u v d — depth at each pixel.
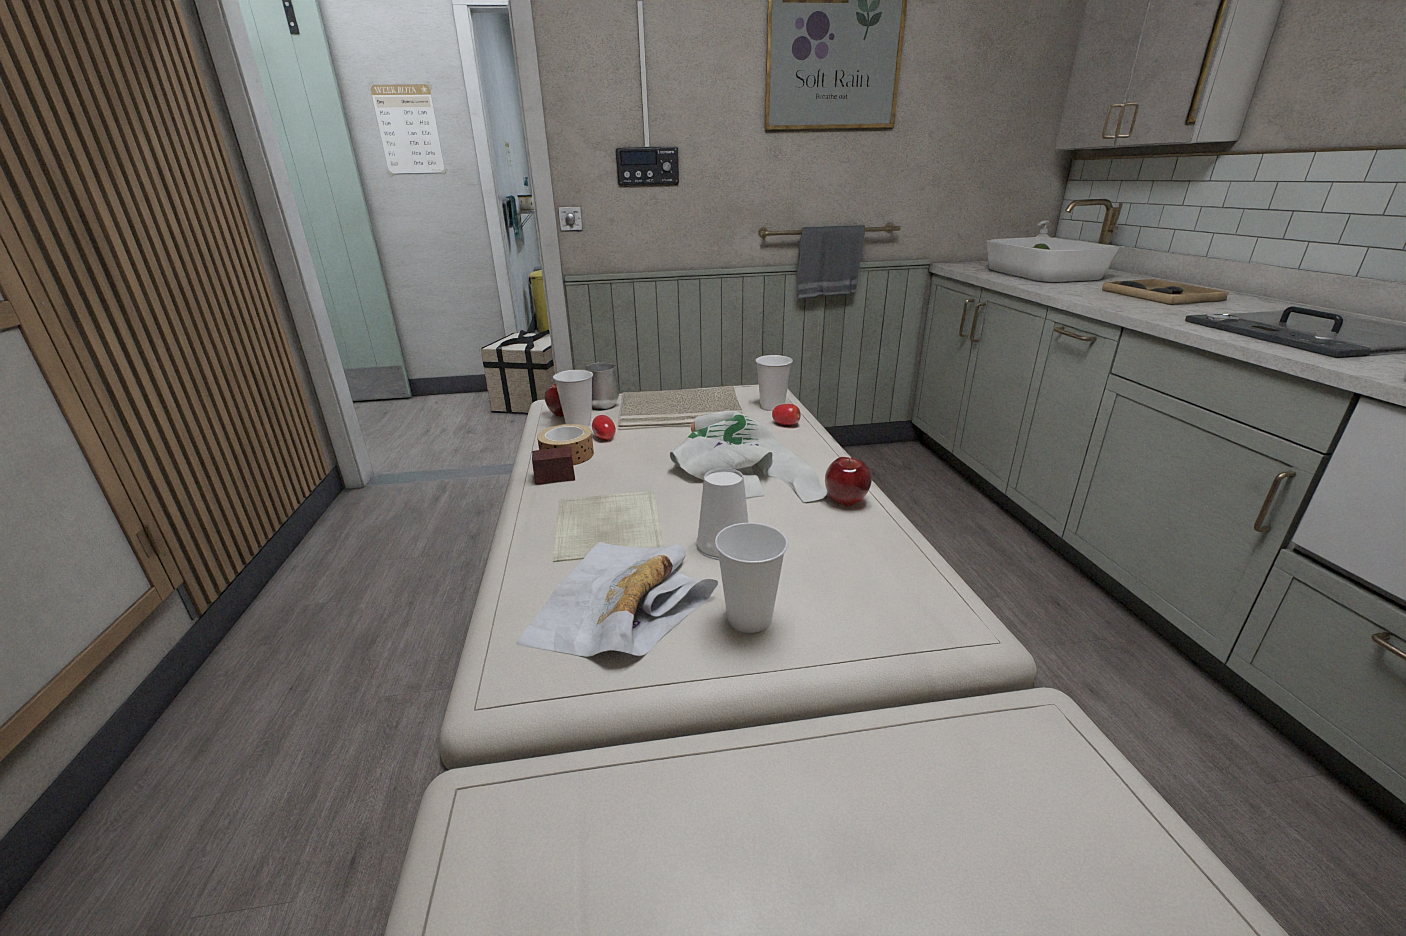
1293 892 1.155
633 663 0.740
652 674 0.724
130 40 1.693
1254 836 1.253
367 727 1.559
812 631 0.785
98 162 1.547
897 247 2.674
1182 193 2.137
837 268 2.601
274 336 2.297
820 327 2.773
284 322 2.407
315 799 1.380
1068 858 0.518
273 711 1.613
